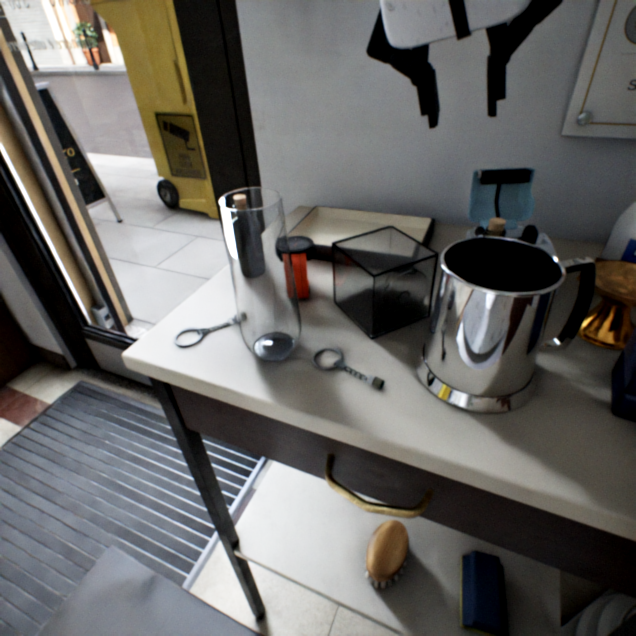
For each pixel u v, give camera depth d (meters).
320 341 0.409
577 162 0.521
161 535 1.046
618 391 0.318
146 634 0.279
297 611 0.902
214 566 0.985
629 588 0.320
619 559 0.305
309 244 0.442
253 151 0.728
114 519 1.087
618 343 0.379
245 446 0.447
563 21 0.451
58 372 1.567
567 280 0.476
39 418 1.380
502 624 0.552
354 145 0.626
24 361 1.571
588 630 0.771
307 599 0.920
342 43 0.552
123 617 0.287
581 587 0.913
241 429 0.428
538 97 0.499
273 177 0.717
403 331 0.415
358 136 0.615
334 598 0.619
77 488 1.164
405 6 0.284
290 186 0.713
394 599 0.614
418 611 0.601
